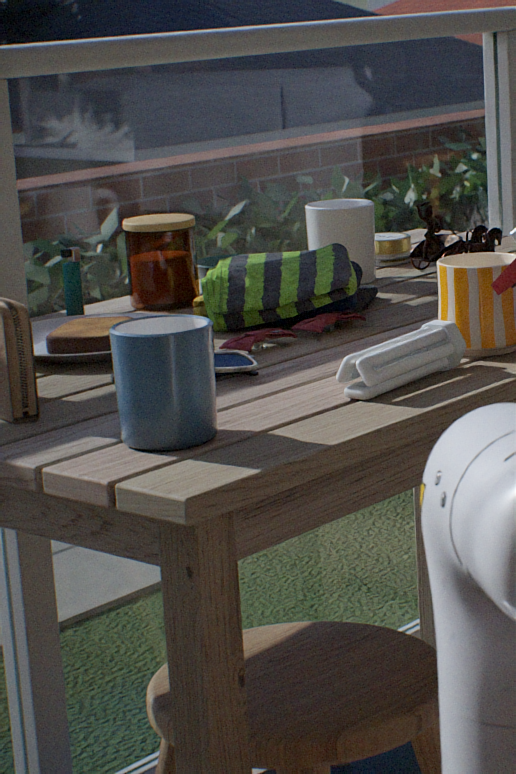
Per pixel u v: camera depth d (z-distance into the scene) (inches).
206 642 52.94
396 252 86.82
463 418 37.35
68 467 53.40
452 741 37.28
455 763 37.31
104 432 57.35
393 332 71.06
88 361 67.79
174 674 53.99
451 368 63.97
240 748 54.66
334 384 62.59
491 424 36.06
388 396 60.48
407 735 62.24
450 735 37.33
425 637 100.53
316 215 80.82
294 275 72.78
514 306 65.64
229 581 53.46
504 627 36.47
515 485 32.98
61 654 83.03
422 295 78.94
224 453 54.20
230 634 53.74
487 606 36.65
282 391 62.25
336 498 57.84
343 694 64.31
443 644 37.08
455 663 36.73
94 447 55.58
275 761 60.65
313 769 61.78
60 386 64.16
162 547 53.12
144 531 54.22
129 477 52.32
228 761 54.28
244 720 54.67
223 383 63.49
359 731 61.09
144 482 51.46
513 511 32.68
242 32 87.81
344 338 70.32
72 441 56.40
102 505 52.01
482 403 60.68
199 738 53.87
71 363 67.94
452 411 59.34
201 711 53.55
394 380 61.07
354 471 58.44
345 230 80.65
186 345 54.01
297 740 60.58
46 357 66.78
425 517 37.24
